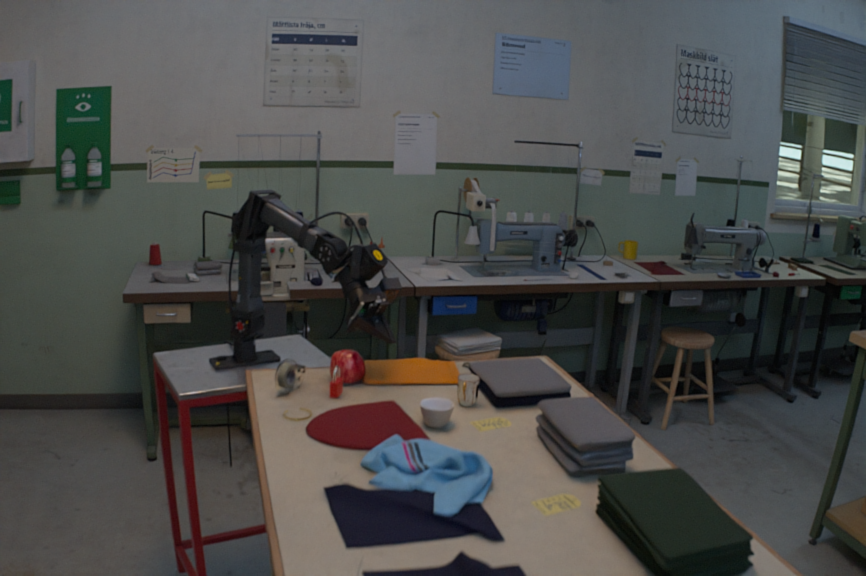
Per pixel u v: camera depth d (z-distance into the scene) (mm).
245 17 3193
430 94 3523
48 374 3372
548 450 1459
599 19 3636
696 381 3776
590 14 3617
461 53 3505
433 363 1887
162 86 3177
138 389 3522
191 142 3286
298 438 1459
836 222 4442
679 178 4008
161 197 3314
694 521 1065
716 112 3959
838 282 3789
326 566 1051
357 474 1334
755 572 1031
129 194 3268
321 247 1742
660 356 3771
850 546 2313
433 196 3664
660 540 1015
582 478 1349
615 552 1108
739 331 4225
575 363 4139
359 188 3557
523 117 3676
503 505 1250
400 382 1755
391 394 1703
